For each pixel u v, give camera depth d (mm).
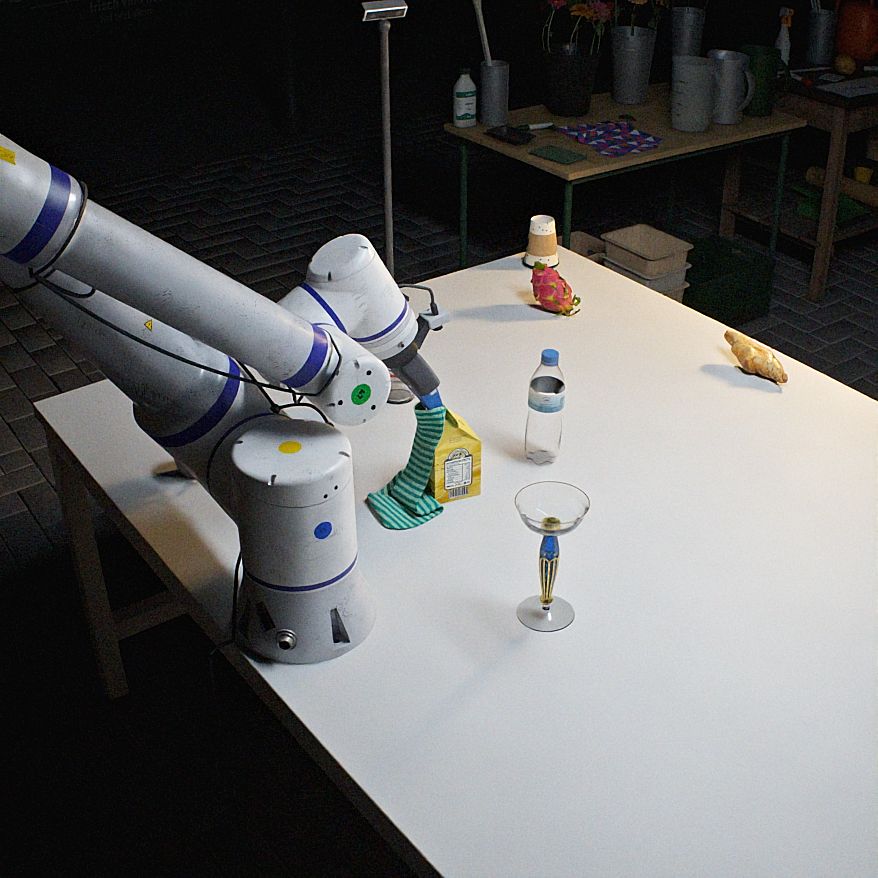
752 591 1707
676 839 1320
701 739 1456
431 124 6277
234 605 1613
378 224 5025
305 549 1508
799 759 1421
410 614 1671
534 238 2665
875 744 1437
